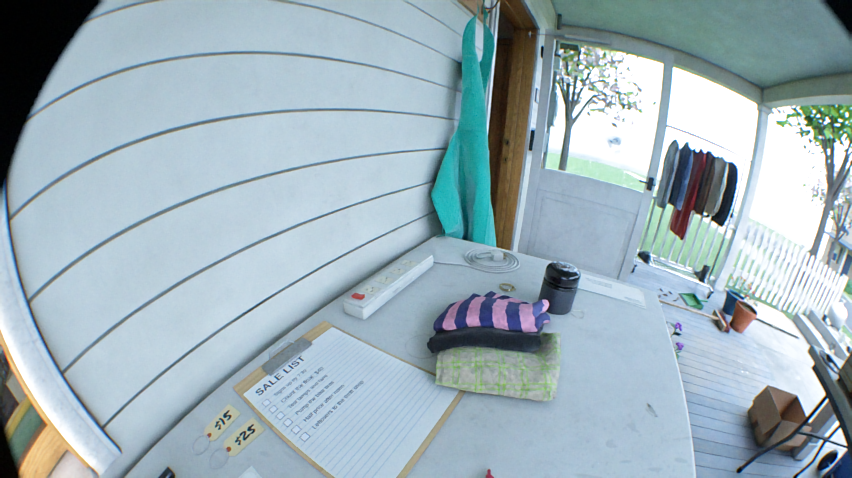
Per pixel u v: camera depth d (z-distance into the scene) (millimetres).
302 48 330
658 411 401
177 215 269
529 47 1519
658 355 525
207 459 259
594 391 442
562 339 555
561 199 2032
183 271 305
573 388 447
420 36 578
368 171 643
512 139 1950
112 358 195
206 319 363
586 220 2019
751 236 2345
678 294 2454
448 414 390
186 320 325
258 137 351
